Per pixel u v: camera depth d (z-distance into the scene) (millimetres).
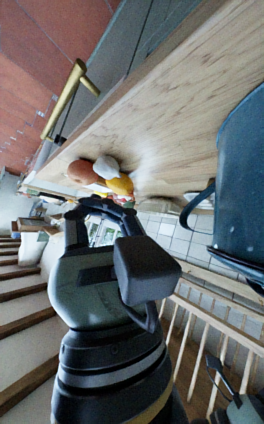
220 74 91
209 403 301
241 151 98
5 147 1894
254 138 90
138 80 107
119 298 63
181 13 133
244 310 404
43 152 606
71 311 63
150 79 102
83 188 681
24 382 766
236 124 107
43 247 2259
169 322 547
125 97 121
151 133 163
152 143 184
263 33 70
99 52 447
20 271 1940
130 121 149
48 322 1266
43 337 1116
